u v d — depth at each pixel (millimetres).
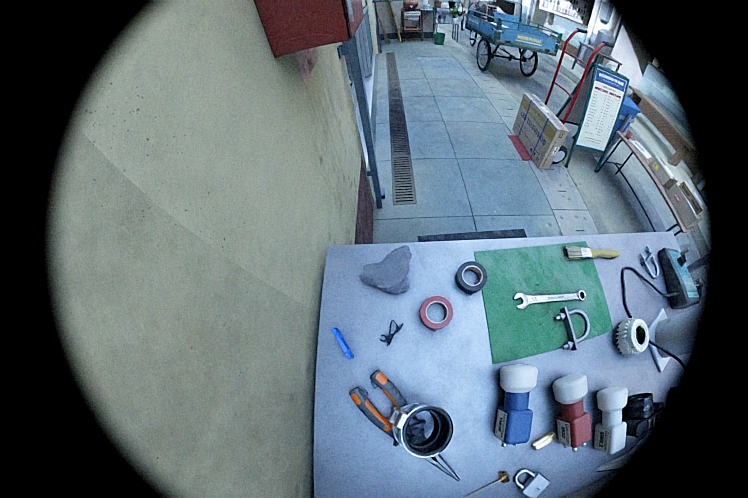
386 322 366
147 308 98
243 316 205
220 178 178
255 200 239
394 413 262
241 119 200
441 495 210
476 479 216
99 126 56
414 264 411
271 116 261
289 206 327
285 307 298
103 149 63
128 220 88
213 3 107
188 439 96
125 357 73
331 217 545
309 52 361
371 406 289
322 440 276
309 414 319
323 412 301
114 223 77
